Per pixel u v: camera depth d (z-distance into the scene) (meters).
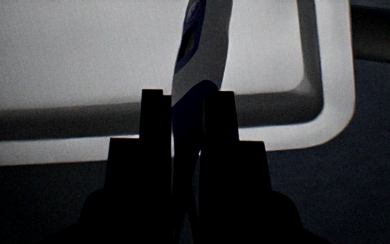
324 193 1.552
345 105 0.320
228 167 0.189
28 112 0.348
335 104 0.320
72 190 0.859
